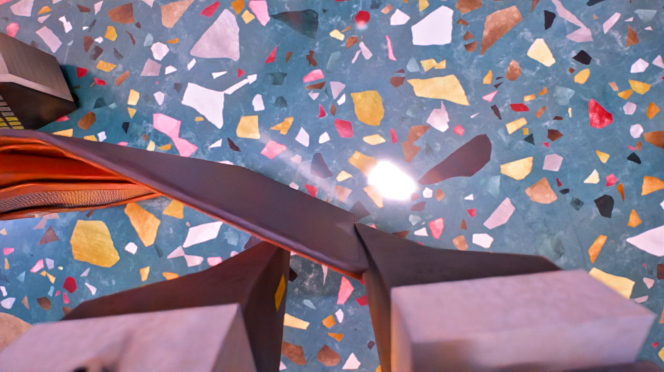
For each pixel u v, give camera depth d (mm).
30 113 162
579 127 155
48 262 176
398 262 59
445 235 159
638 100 153
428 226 160
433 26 161
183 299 52
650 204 152
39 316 176
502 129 158
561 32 156
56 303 175
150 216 171
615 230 153
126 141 173
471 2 160
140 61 173
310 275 164
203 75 170
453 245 159
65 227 175
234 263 69
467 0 160
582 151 155
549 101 156
